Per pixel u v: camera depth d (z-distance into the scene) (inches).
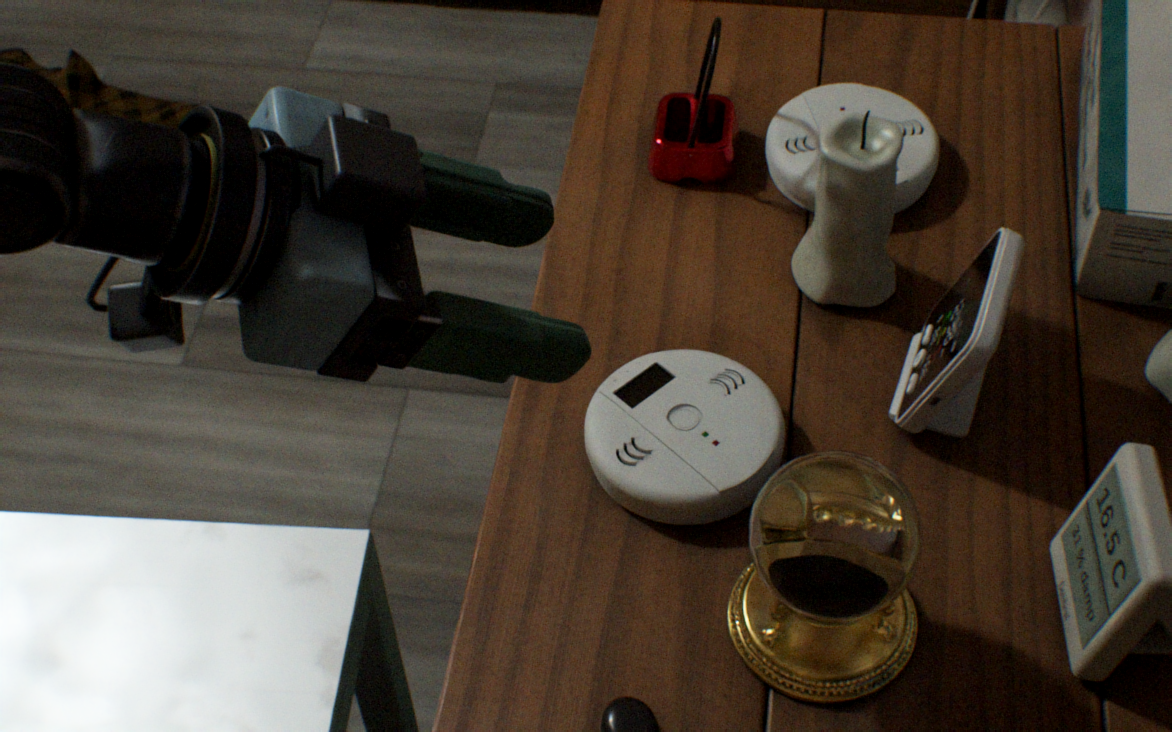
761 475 32.63
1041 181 39.27
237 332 82.69
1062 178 39.33
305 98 23.13
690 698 30.32
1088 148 37.41
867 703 30.12
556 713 30.22
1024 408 34.63
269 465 76.91
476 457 76.78
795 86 41.97
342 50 97.73
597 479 33.79
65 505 75.78
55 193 19.97
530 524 33.09
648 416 33.50
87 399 80.06
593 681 30.64
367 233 22.20
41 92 20.46
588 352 24.25
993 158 39.88
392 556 73.21
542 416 34.96
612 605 31.74
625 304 37.07
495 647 31.20
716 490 32.29
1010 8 89.12
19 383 80.92
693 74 42.44
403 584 72.19
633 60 42.91
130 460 77.42
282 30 99.25
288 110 22.76
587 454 33.61
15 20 100.91
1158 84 37.22
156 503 75.66
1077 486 33.23
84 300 84.59
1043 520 32.70
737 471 32.51
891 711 30.00
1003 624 31.14
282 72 96.54
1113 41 38.31
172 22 100.19
